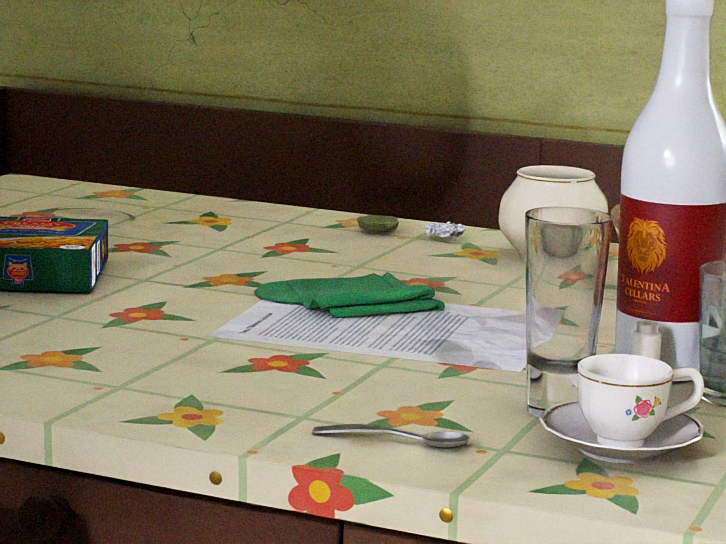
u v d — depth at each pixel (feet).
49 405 4.123
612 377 4.000
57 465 4.011
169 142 9.460
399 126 8.942
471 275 5.483
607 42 8.621
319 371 4.452
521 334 4.840
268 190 9.291
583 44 8.668
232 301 5.089
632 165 4.366
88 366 4.431
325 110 9.264
